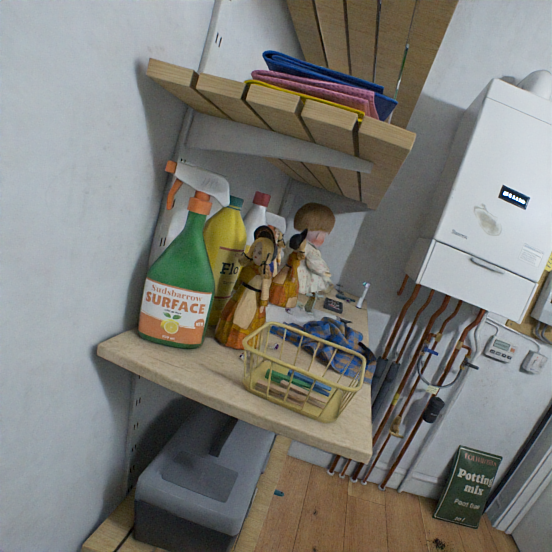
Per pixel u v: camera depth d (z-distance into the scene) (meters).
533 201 0.876
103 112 0.283
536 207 0.879
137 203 0.388
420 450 1.444
